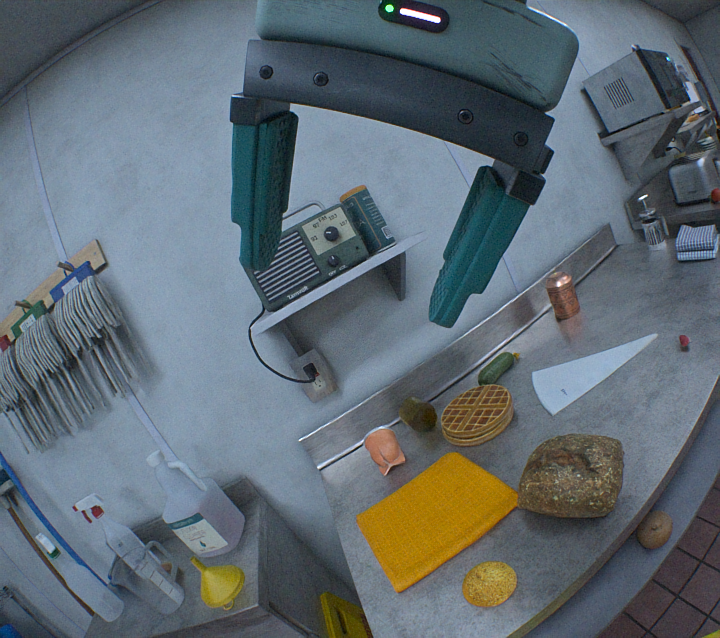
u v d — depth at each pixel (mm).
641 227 1133
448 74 71
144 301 774
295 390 880
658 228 808
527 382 729
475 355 962
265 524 757
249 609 449
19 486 600
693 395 351
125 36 669
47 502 697
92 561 736
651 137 918
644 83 770
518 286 1021
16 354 591
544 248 1047
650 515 555
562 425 531
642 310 652
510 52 62
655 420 380
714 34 1458
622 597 453
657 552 489
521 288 1025
